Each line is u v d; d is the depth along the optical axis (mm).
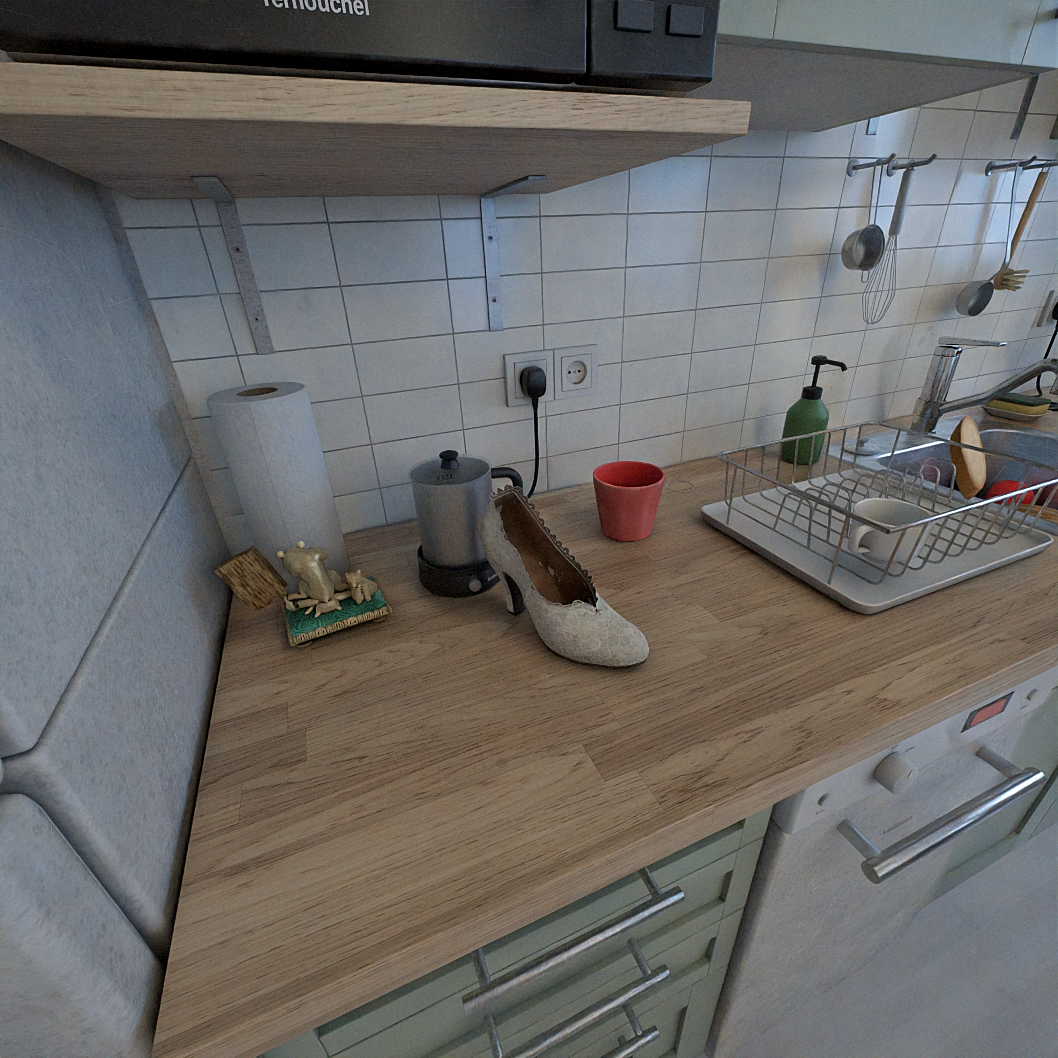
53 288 413
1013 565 678
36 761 276
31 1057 276
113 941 299
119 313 550
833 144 891
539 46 358
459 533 631
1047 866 1190
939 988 1007
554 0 350
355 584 606
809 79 583
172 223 613
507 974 407
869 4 485
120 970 299
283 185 549
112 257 569
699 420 1035
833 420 1180
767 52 494
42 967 255
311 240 671
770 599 639
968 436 780
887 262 1045
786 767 433
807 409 976
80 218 503
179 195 579
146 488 511
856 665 533
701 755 448
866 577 663
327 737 484
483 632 609
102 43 285
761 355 1024
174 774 427
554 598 607
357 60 327
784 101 669
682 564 719
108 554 401
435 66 345
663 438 1020
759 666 538
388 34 326
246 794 435
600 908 494
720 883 596
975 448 750
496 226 743
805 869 619
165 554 521
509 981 402
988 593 628
